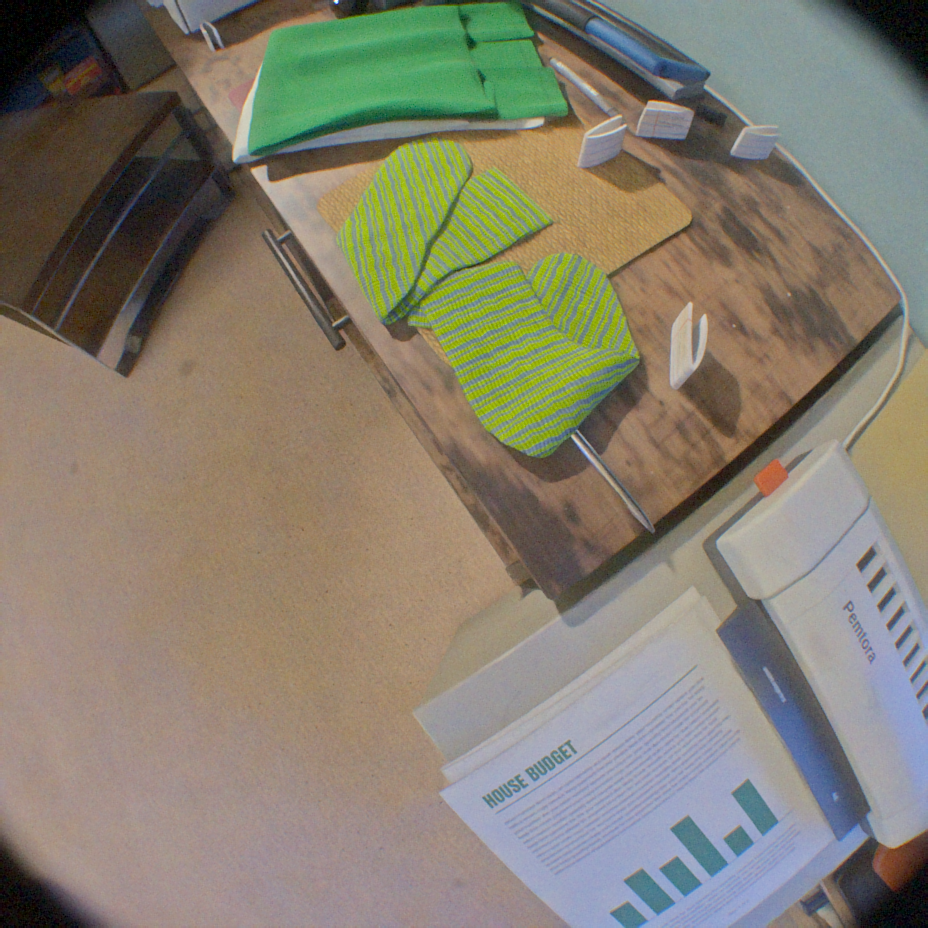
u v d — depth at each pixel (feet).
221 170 2.795
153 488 3.651
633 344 1.187
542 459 1.149
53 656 3.376
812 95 1.101
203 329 3.908
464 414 1.172
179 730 3.273
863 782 0.866
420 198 1.267
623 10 1.454
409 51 1.381
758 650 1.005
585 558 1.104
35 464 3.726
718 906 0.938
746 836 0.985
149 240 3.524
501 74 1.352
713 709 1.065
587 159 1.266
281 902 2.963
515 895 2.983
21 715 3.248
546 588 1.094
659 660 1.095
